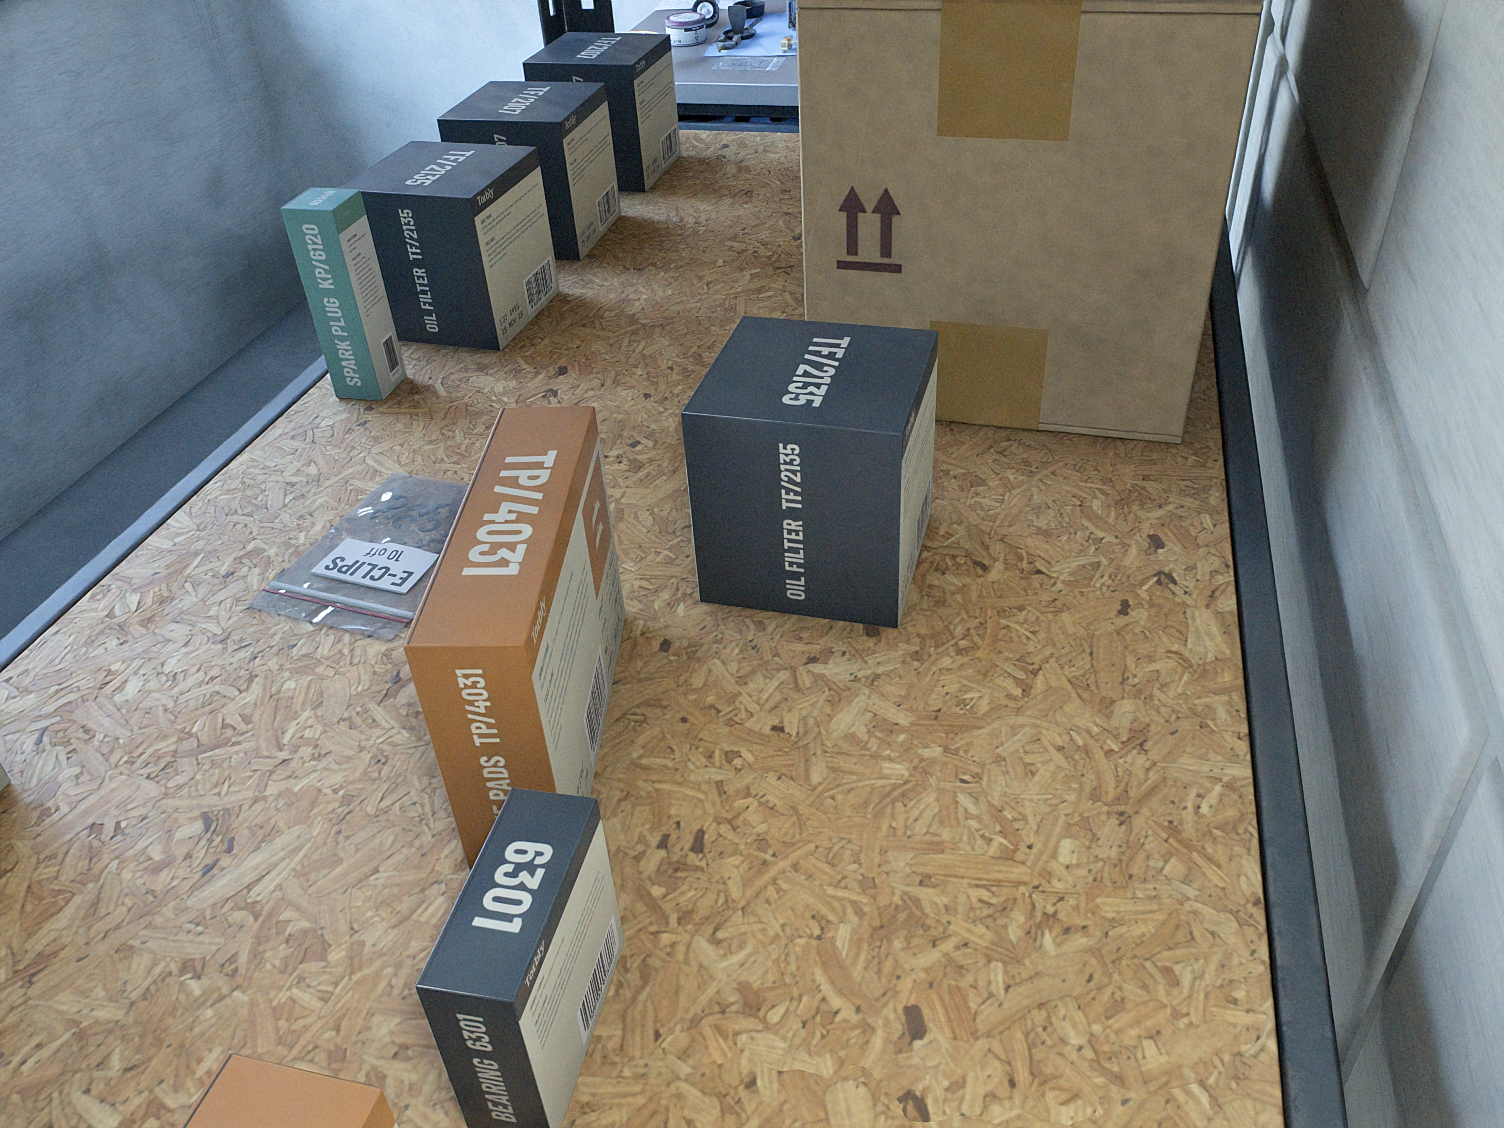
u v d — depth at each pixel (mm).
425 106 3471
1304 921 316
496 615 299
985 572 441
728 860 342
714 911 329
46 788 379
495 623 297
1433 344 361
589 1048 298
